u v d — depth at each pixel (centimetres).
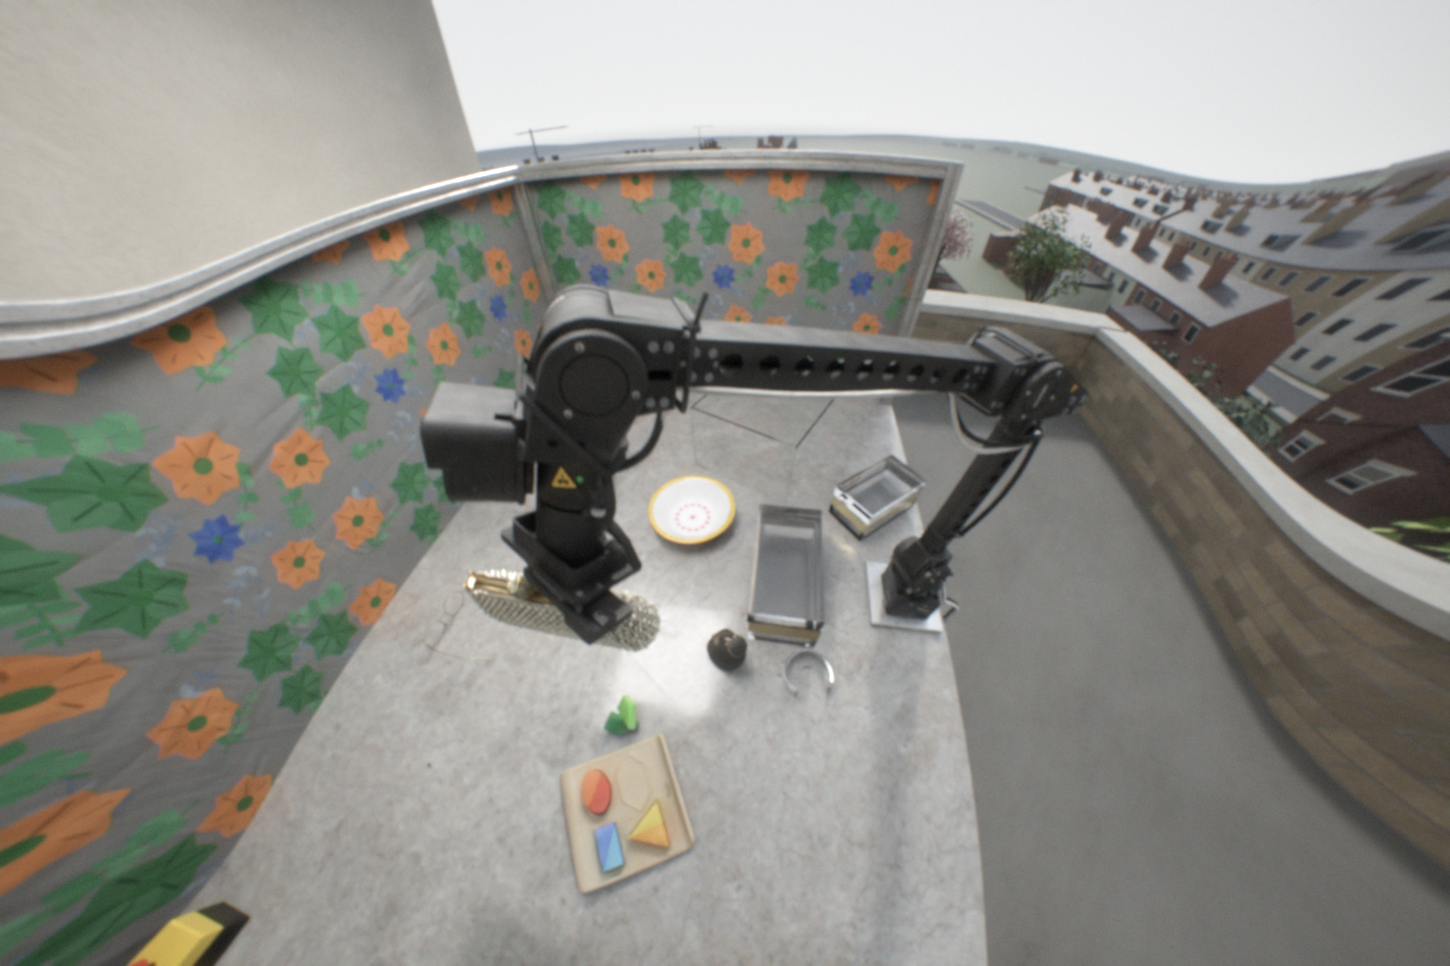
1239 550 128.8
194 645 41.8
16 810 30.4
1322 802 89.2
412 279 73.7
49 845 31.9
